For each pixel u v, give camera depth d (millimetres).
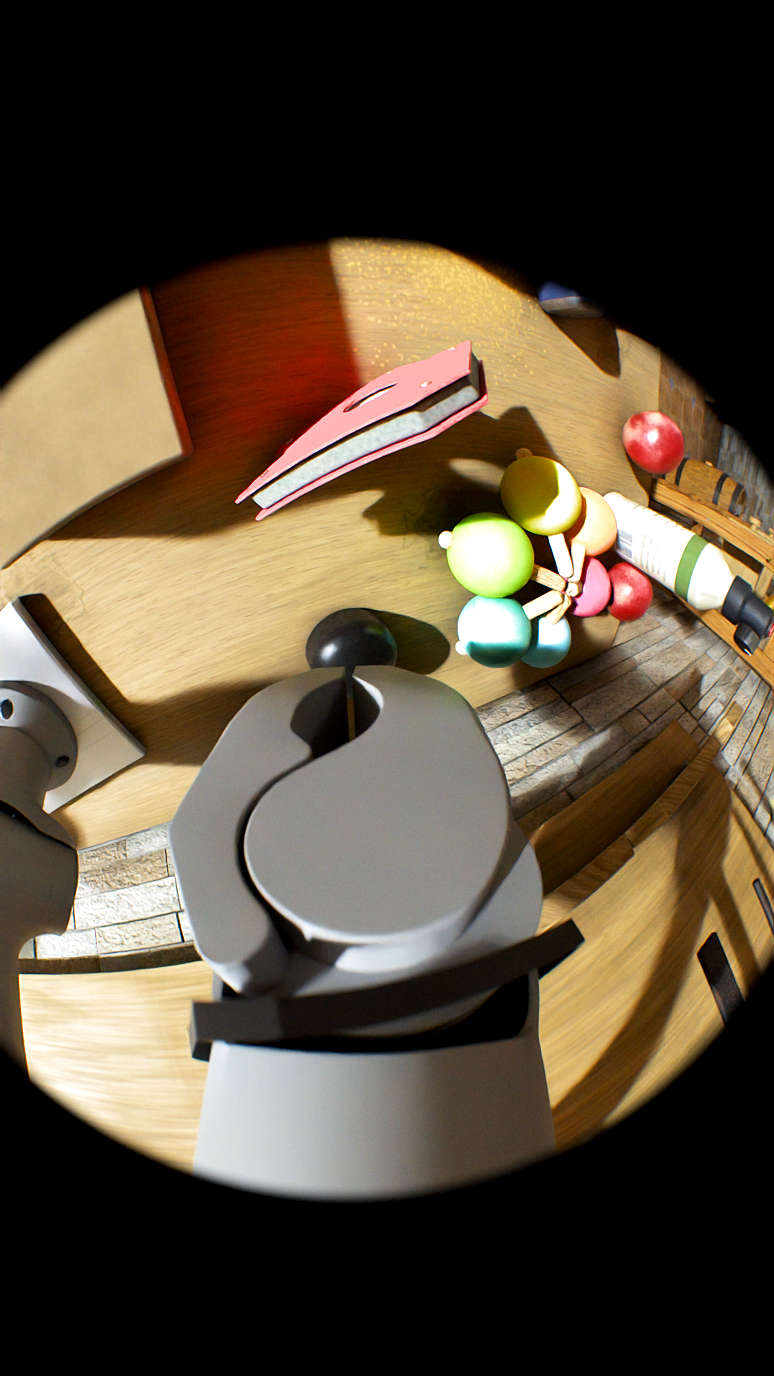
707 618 435
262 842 53
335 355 111
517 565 184
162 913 268
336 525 191
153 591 175
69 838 157
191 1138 91
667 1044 92
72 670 176
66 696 178
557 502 161
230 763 72
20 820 146
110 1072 120
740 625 140
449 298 85
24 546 86
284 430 139
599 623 361
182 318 67
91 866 300
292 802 61
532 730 363
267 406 125
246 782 67
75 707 186
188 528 159
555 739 354
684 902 169
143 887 286
